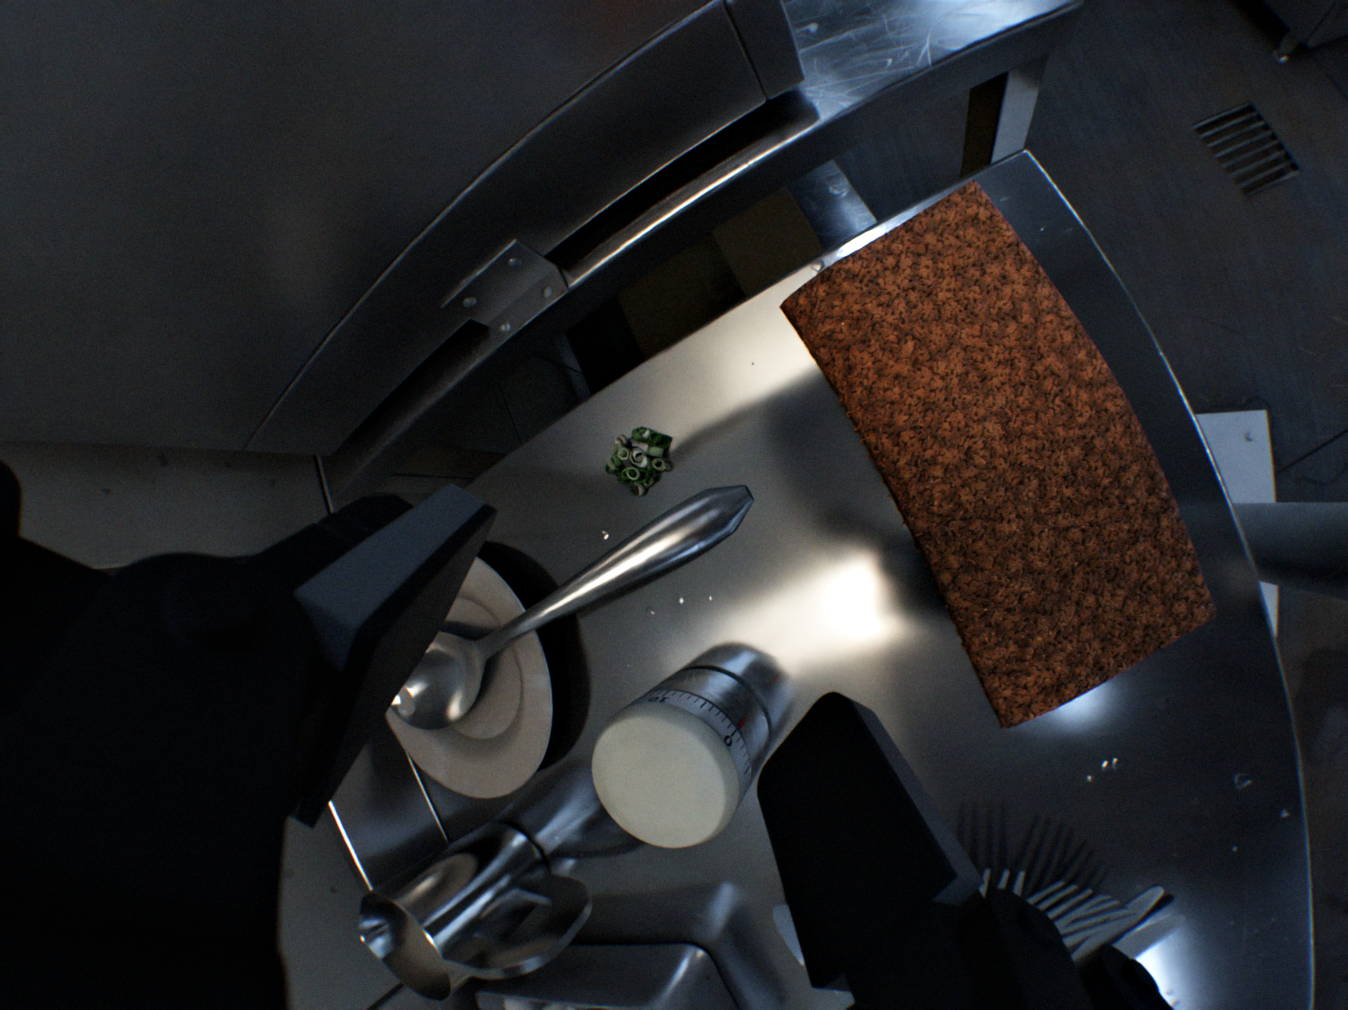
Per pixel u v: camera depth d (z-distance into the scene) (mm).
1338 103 515
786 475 226
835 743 71
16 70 57
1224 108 652
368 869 266
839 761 68
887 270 193
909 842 51
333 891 259
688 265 712
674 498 246
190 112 107
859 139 244
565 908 233
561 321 312
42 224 100
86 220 112
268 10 94
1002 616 186
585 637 269
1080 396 169
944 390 190
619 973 242
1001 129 271
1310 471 673
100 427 196
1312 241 616
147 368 188
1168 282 770
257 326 212
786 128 233
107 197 111
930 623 206
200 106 108
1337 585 355
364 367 288
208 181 134
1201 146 693
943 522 195
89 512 216
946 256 184
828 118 224
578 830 280
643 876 265
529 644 261
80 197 104
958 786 203
